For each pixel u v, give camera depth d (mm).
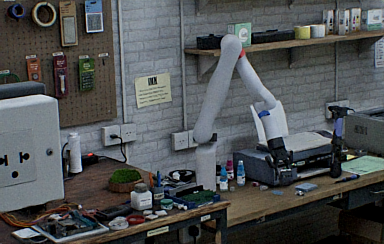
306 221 4451
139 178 3012
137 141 3621
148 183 3081
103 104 3447
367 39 4434
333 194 3551
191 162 3846
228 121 3955
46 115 597
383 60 4642
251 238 4194
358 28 4281
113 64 3446
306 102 4292
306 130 4328
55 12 3164
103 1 3364
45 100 596
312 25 4055
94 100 3415
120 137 3524
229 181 3711
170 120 3723
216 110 3415
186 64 3729
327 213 4555
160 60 3629
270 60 4070
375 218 4421
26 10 3147
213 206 2789
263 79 4061
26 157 591
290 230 4378
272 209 3317
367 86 4597
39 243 2428
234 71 3926
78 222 2600
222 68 3346
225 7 3823
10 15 3052
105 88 3441
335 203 3754
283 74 4146
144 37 3553
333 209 4583
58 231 2517
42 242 2436
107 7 3381
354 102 4546
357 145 4234
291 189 3555
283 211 3415
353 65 4488
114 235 2537
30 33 3174
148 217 2650
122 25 3469
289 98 4204
